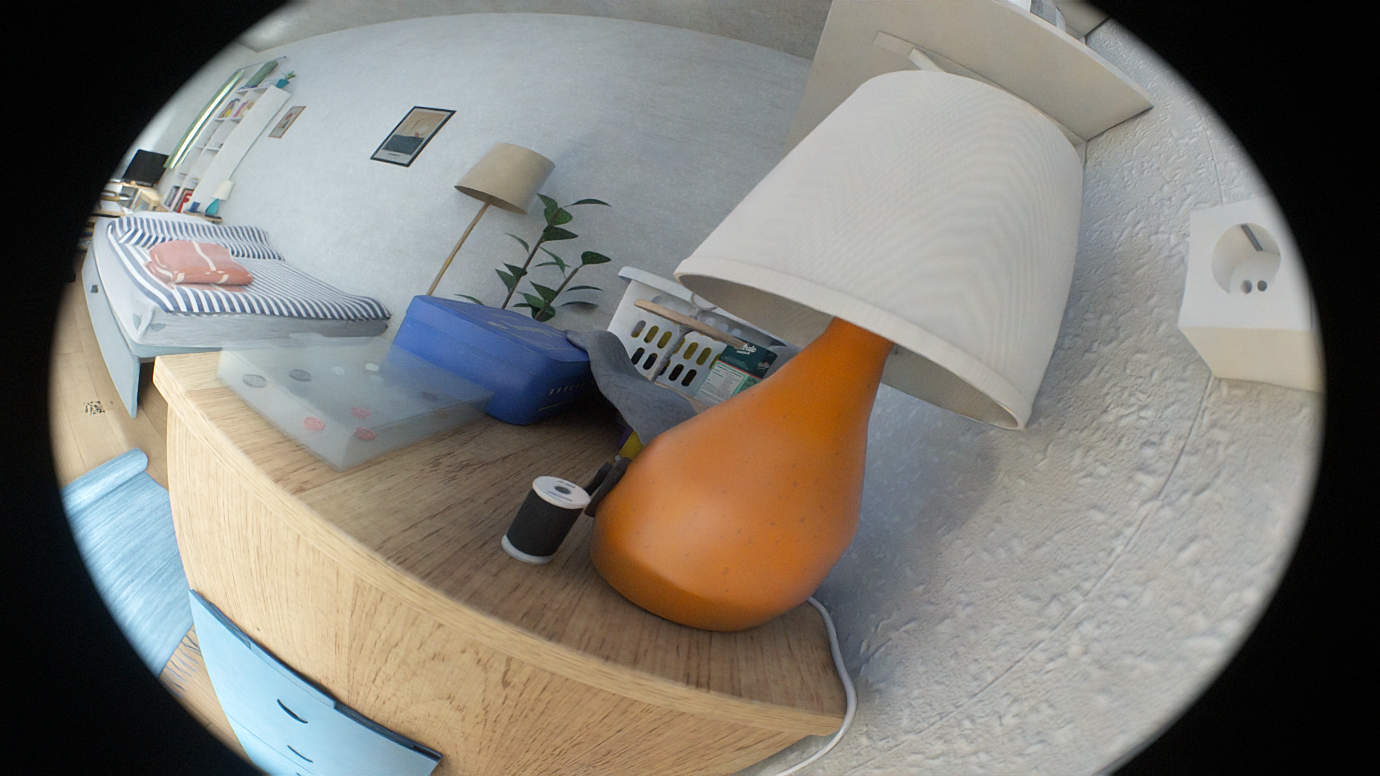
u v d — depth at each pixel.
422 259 1.867
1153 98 0.110
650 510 0.187
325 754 0.160
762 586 0.175
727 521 0.173
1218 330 0.071
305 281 1.639
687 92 1.695
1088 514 0.136
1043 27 0.111
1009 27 0.134
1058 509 0.156
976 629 0.151
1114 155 0.182
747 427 0.193
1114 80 0.119
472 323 0.349
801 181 0.155
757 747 0.159
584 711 0.159
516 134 1.761
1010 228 0.128
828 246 0.139
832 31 0.244
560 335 0.505
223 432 0.143
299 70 1.676
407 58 1.682
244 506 0.156
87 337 0.587
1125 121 0.159
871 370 0.199
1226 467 0.074
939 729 0.115
